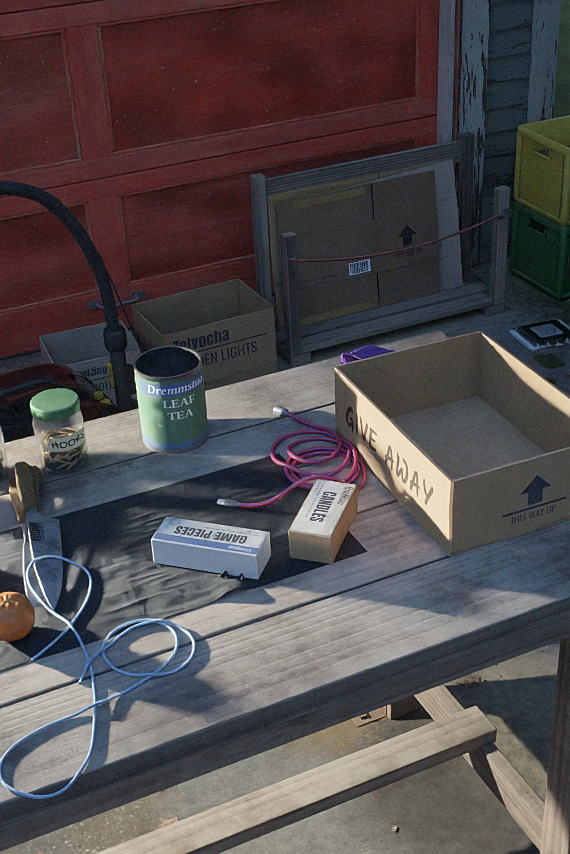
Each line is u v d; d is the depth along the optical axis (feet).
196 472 5.941
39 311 12.784
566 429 5.696
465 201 13.294
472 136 12.945
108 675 4.704
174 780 4.757
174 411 5.975
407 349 6.120
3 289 12.542
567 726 5.852
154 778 4.704
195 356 6.123
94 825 7.387
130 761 4.340
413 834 7.215
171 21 12.016
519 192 13.661
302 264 12.591
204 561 5.212
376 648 4.766
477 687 8.268
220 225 13.284
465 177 13.149
